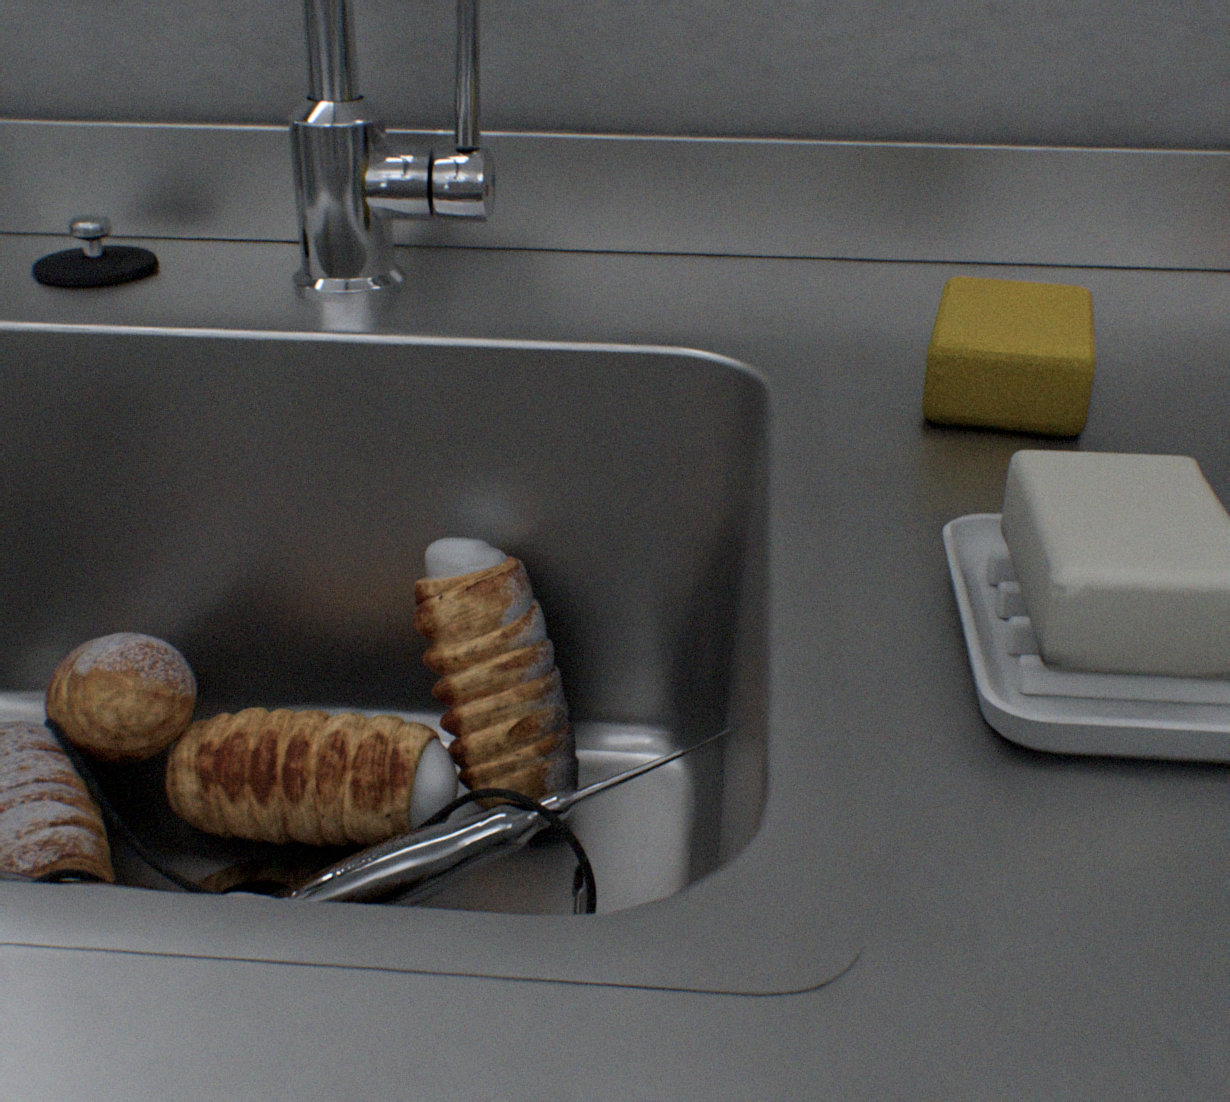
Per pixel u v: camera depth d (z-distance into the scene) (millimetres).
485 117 754
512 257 757
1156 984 294
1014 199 735
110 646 616
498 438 657
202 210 775
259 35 745
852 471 518
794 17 719
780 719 377
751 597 534
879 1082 271
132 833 652
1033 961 300
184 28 747
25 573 705
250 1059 275
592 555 676
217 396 660
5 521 695
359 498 674
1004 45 716
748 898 315
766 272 736
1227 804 347
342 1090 269
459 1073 272
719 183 745
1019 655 400
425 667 707
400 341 644
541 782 635
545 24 731
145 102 765
